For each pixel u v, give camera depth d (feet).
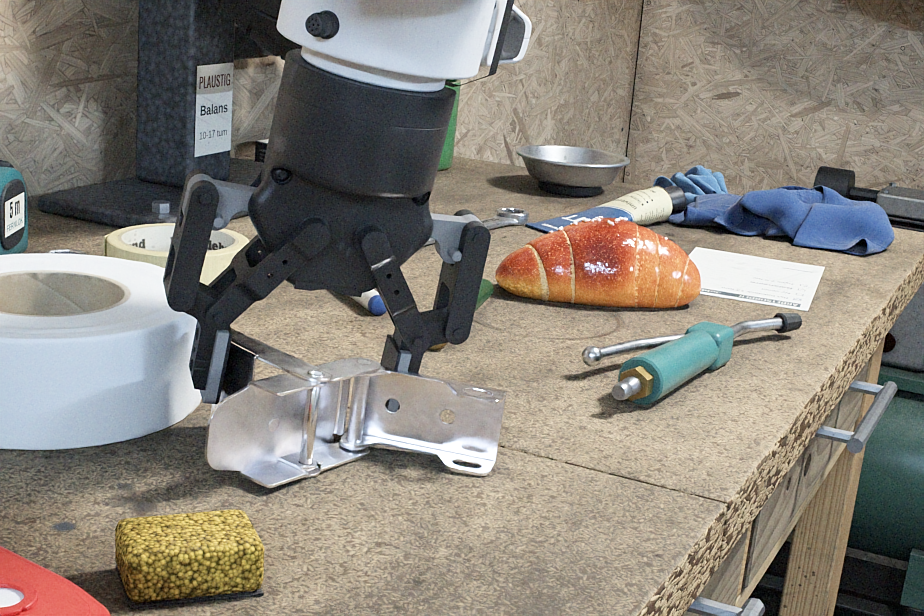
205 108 3.606
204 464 1.976
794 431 2.385
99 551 1.684
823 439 3.446
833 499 4.130
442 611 1.608
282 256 1.914
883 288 3.356
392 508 1.881
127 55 3.746
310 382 1.905
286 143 1.851
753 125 7.423
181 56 3.532
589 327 2.820
